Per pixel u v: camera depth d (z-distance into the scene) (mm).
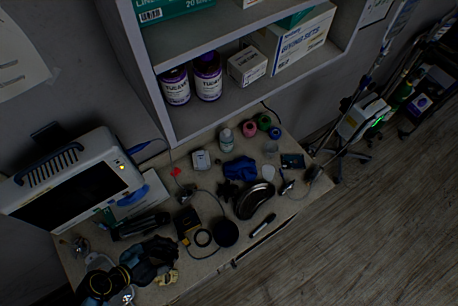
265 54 633
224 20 429
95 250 982
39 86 556
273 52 606
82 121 718
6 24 431
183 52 395
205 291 1734
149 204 1016
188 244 969
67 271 940
